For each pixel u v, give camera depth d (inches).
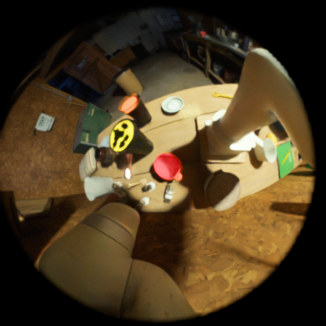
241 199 7.45
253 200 5.48
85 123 40.59
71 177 40.93
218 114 6.46
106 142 17.14
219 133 6.51
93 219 2.35
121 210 4.13
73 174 43.00
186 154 11.26
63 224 5.82
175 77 44.26
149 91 52.58
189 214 9.76
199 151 10.56
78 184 45.31
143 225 9.09
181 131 11.65
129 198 14.67
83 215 11.10
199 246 3.91
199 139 10.29
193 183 10.66
